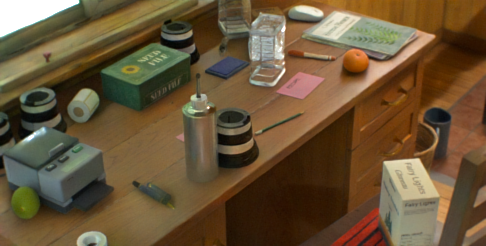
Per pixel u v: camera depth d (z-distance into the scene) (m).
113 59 2.200
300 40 2.291
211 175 1.693
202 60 2.191
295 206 2.371
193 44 2.174
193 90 2.045
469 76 3.705
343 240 1.967
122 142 1.841
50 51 2.073
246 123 1.721
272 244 2.509
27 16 6.742
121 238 1.538
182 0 2.288
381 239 1.966
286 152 1.818
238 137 1.720
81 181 1.615
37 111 1.814
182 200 1.642
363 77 2.091
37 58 2.039
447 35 3.994
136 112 1.954
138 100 1.938
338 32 2.299
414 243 1.849
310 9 2.413
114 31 2.111
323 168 2.235
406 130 2.424
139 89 1.925
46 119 1.826
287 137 1.844
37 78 1.942
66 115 1.948
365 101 2.117
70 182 1.586
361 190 2.276
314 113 1.935
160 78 1.977
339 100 1.988
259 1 2.547
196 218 1.615
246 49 2.245
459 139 3.209
